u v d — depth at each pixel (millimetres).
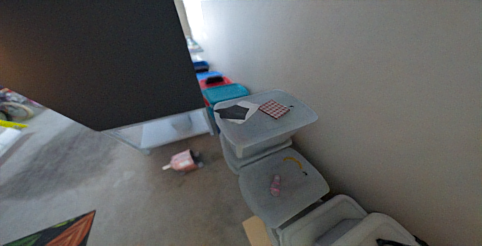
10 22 499
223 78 1913
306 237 622
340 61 620
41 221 1166
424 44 397
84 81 749
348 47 571
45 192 1345
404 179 565
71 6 523
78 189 1369
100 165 1575
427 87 422
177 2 3348
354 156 732
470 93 361
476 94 353
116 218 1186
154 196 1324
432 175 485
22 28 521
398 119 512
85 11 546
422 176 510
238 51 1558
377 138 600
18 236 1090
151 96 994
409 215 598
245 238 1089
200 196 1326
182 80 984
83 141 1849
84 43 623
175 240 1077
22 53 574
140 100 986
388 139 564
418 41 405
